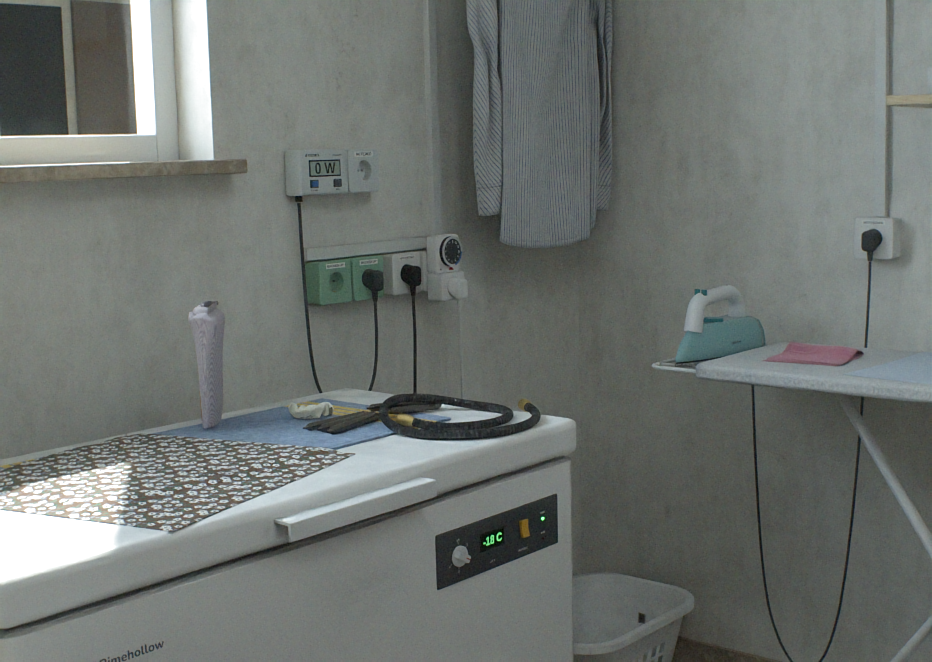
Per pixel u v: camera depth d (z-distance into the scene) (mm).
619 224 3029
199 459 1760
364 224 2567
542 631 1976
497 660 1896
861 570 2729
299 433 1918
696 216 2886
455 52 2729
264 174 2362
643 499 3089
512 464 1878
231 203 2310
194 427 1986
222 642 1495
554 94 2821
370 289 2509
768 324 2802
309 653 1603
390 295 2640
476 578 1843
